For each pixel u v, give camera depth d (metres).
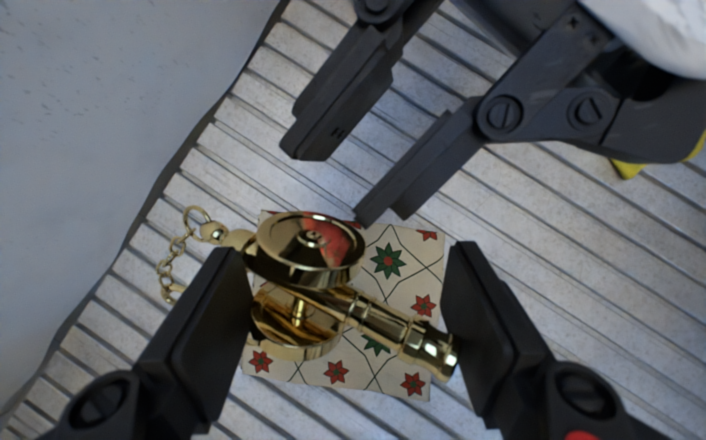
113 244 0.391
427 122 0.396
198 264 0.400
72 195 0.306
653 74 0.076
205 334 0.069
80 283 0.377
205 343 0.069
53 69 0.229
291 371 0.372
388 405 0.384
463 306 0.081
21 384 0.396
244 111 0.405
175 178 0.405
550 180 0.388
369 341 0.369
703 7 0.054
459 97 0.406
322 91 0.075
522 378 0.060
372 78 0.079
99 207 0.343
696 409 0.371
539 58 0.067
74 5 0.214
